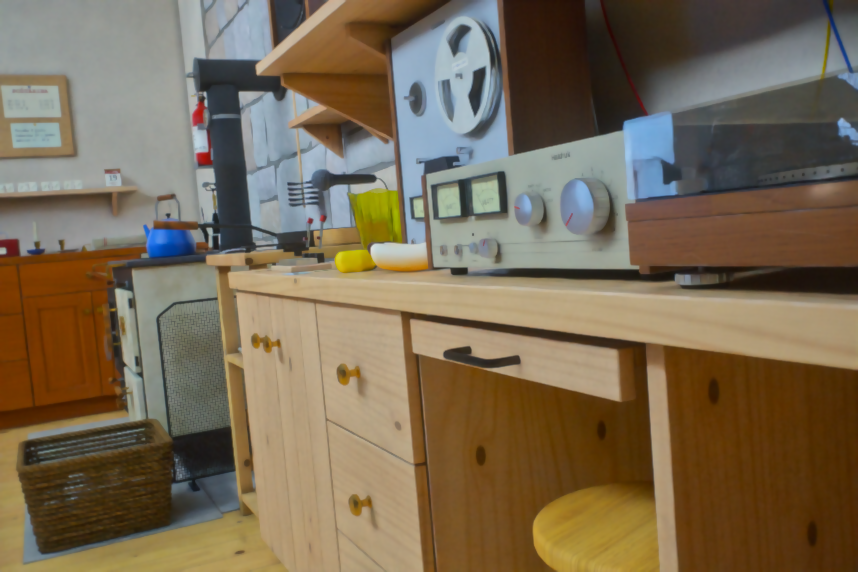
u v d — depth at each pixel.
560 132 1.195
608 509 1.002
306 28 1.549
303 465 1.533
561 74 1.193
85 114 4.436
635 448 1.226
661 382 0.643
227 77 2.904
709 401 0.661
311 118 2.334
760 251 0.517
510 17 1.150
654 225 0.603
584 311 0.667
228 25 3.745
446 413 1.075
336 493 1.367
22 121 4.281
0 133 4.237
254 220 3.612
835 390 0.732
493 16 1.178
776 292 0.539
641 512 0.983
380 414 1.145
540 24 1.173
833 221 0.468
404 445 1.078
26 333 3.972
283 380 1.597
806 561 0.720
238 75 2.920
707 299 0.544
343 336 1.250
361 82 1.985
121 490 2.285
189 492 2.672
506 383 1.117
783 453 0.703
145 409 2.727
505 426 1.118
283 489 1.690
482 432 1.101
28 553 2.235
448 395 1.076
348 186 2.572
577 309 0.676
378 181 2.310
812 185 0.478
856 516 0.750
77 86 4.414
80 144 4.429
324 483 1.423
